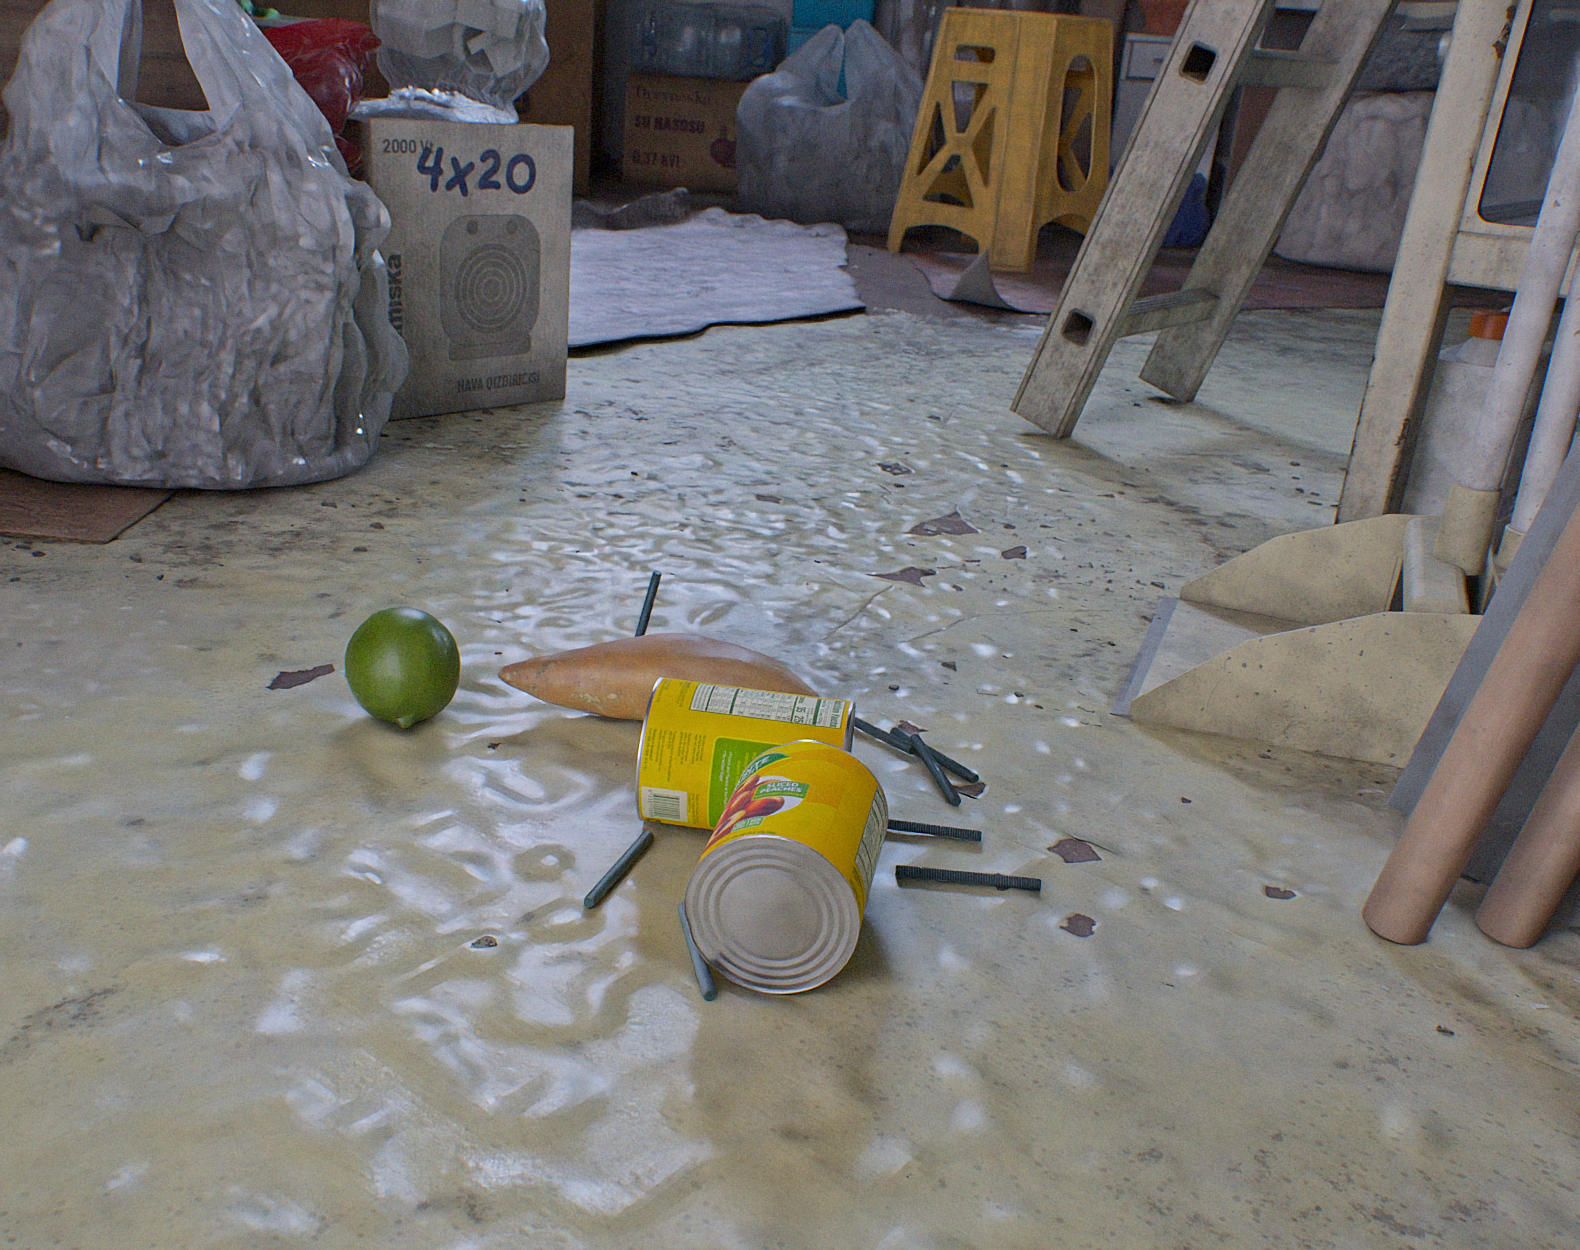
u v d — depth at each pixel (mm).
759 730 770
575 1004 656
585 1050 629
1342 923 775
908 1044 650
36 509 1190
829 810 685
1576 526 671
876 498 1436
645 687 895
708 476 1460
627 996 665
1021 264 3020
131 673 936
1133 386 2037
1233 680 968
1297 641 949
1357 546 1158
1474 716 714
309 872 740
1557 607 679
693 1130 589
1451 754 725
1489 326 1344
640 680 895
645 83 4008
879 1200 562
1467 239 1233
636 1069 620
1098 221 1636
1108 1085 636
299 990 653
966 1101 618
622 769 865
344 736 879
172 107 1436
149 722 877
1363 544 1156
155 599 1052
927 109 3090
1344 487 1333
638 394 1764
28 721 868
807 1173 572
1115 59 3833
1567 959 763
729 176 4056
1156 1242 556
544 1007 653
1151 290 2904
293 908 711
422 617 889
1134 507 1476
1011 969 709
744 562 1228
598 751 886
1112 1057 654
